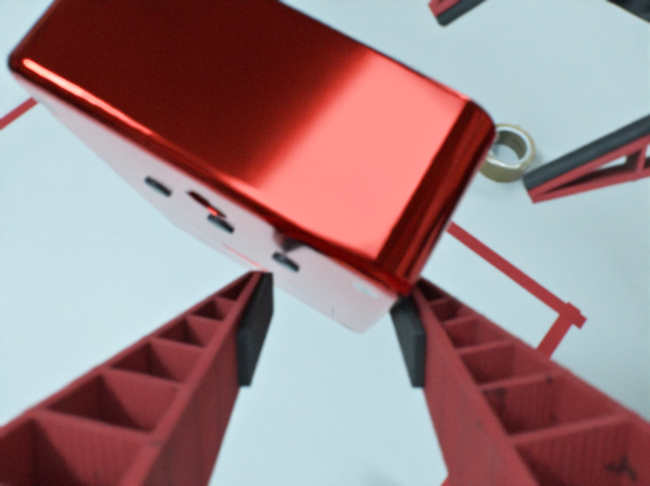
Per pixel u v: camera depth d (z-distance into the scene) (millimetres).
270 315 101
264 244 94
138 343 66
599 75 580
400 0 623
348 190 72
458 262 476
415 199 72
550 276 473
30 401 414
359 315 113
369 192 72
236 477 395
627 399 427
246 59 77
